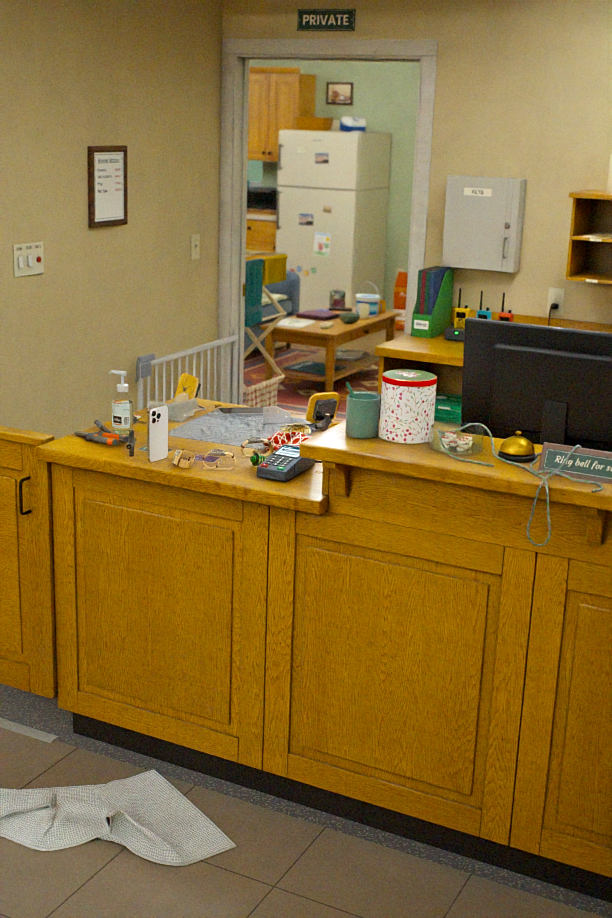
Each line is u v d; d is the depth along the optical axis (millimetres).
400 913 2817
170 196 5260
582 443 2915
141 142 5003
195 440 3361
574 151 4832
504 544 2732
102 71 4696
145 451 3237
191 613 3203
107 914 2778
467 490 2742
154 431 3124
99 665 3401
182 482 3049
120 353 5107
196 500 3104
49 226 4556
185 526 3143
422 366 5241
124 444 3297
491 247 4991
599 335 2804
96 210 4779
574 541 2652
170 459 3172
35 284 4536
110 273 4953
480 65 4923
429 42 4991
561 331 2843
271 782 3270
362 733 3042
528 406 2921
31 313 4542
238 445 3322
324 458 2777
